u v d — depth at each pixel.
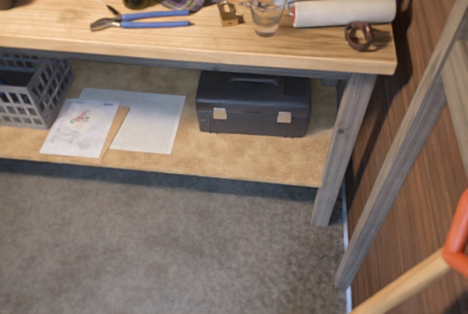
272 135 1.616
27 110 1.581
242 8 1.137
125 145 1.607
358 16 1.049
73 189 1.821
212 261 1.614
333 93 1.758
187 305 1.517
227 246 1.650
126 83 1.813
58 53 1.177
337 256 1.621
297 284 1.557
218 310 1.505
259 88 1.527
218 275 1.581
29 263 1.623
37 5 1.156
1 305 1.530
